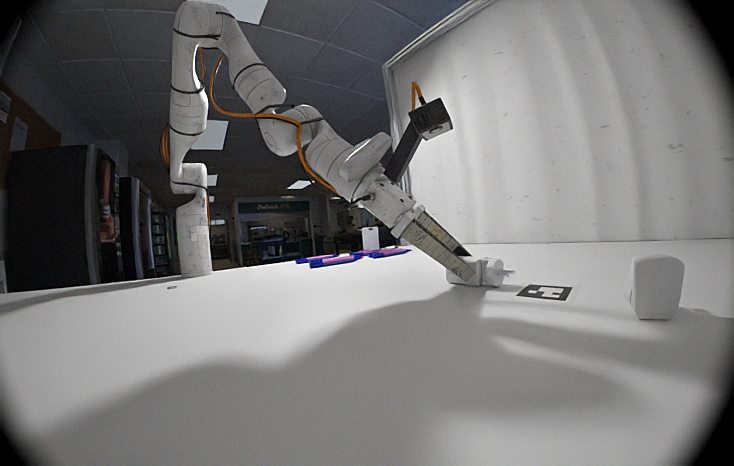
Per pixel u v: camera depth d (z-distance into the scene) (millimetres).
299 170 6181
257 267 728
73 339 150
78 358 120
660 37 257
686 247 251
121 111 2003
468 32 746
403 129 1122
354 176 303
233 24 348
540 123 613
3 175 748
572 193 570
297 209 10197
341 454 75
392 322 217
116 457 53
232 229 10629
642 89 346
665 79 285
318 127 376
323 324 226
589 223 533
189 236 576
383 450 76
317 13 1449
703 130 238
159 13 1050
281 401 111
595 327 130
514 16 583
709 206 254
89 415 69
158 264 3652
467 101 820
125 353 146
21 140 896
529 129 646
